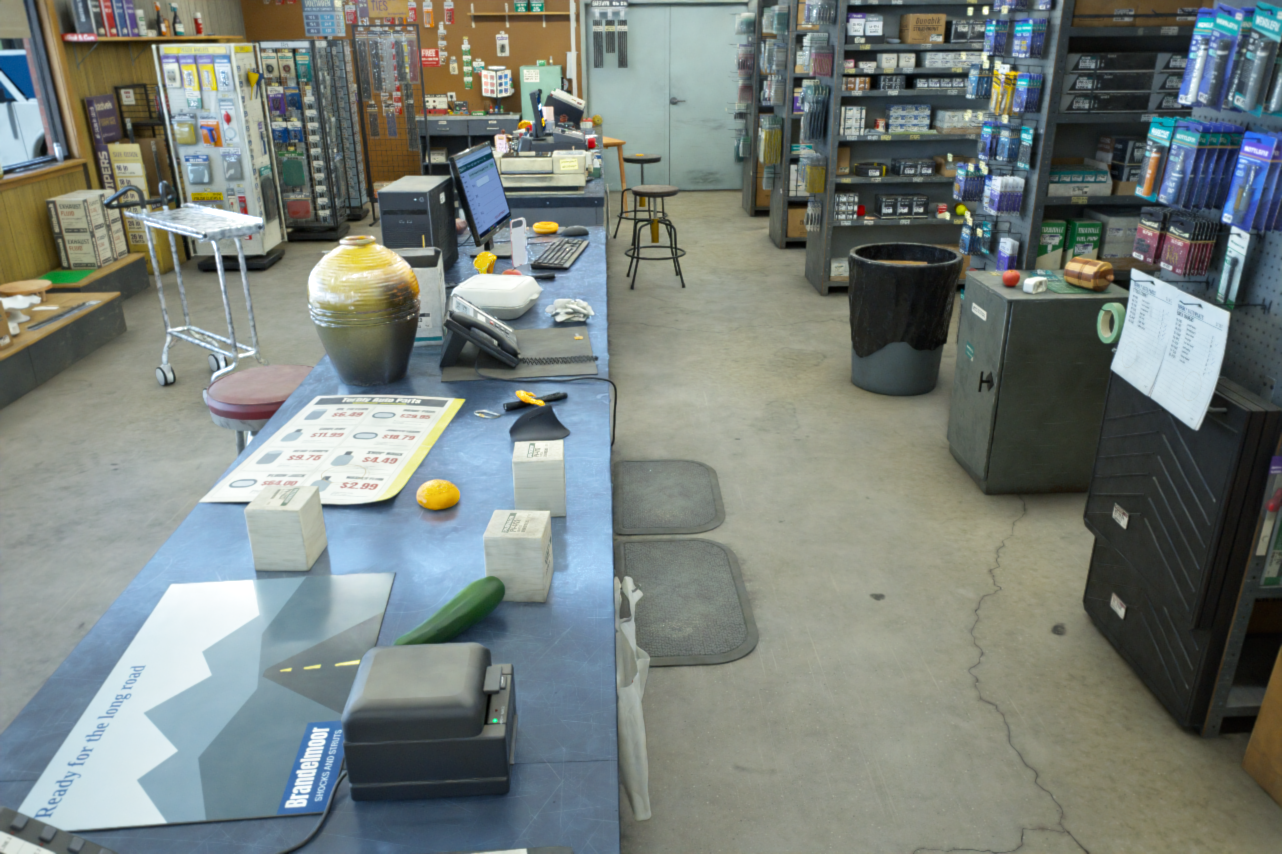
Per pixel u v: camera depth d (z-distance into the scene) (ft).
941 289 15.663
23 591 10.843
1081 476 12.853
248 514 4.710
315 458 6.050
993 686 9.145
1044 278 12.132
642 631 9.965
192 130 23.879
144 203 16.390
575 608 4.495
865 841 7.410
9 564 11.401
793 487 13.161
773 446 14.464
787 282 23.877
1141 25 12.260
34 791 3.419
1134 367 8.439
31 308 18.988
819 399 16.291
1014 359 12.184
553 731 3.705
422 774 3.321
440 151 35.415
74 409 16.122
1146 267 13.498
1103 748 8.346
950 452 14.183
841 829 7.523
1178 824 7.544
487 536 4.433
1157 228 8.269
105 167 24.125
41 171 21.497
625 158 27.691
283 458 6.067
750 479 13.406
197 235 15.381
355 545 5.065
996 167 14.179
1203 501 7.841
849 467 13.749
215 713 3.805
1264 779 7.852
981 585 10.806
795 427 15.150
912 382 16.287
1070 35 12.188
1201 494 7.865
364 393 7.206
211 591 4.640
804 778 8.039
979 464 12.910
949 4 21.266
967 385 13.277
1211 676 8.209
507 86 35.096
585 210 15.844
